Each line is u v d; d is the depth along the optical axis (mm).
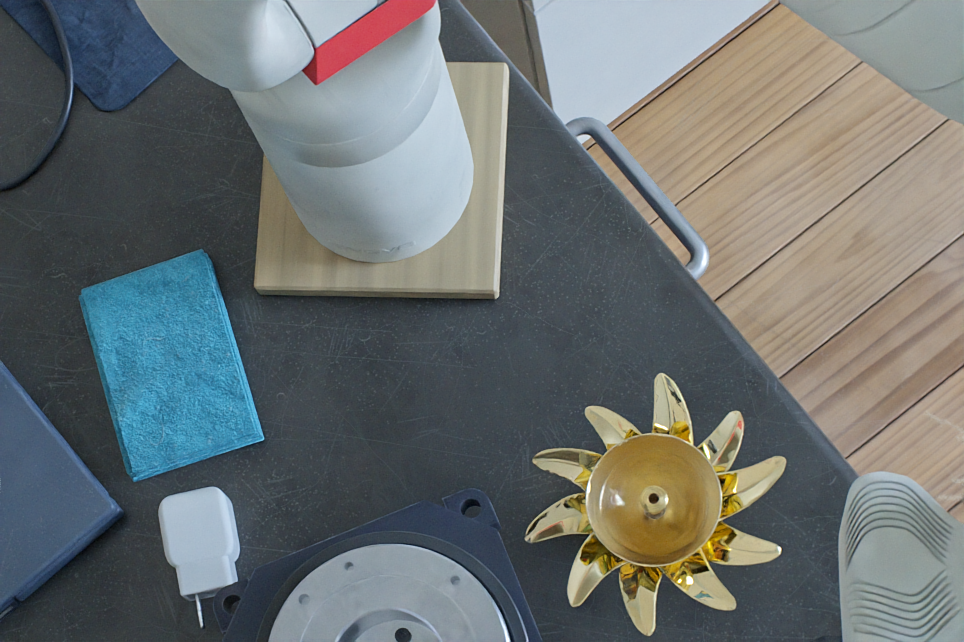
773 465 1093
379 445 1163
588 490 1091
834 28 557
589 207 1178
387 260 1169
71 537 1151
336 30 898
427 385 1167
